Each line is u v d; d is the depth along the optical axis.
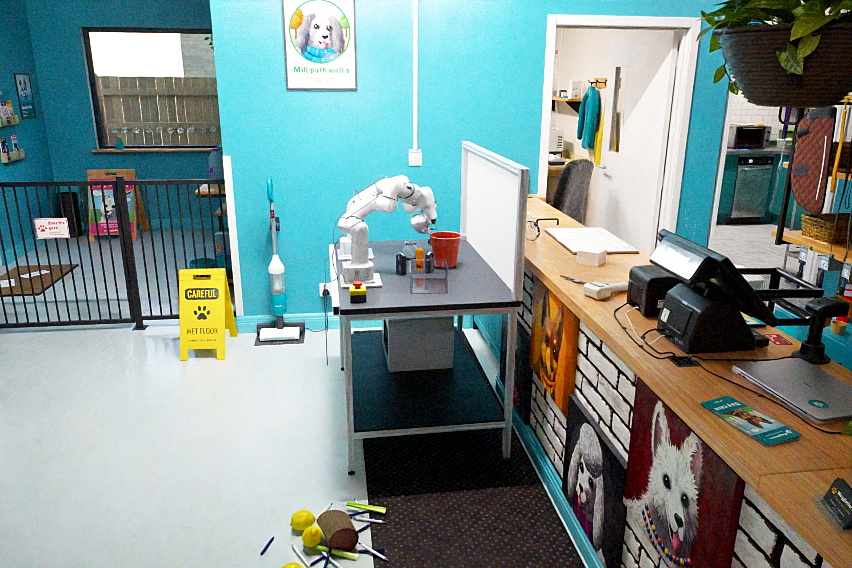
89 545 2.509
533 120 4.446
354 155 4.346
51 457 3.081
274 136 4.237
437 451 3.150
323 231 4.468
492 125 4.416
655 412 1.835
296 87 4.155
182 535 2.567
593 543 2.334
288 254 4.480
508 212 2.962
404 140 4.363
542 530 2.606
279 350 4.297
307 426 3.370
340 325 3.918
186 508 2.727
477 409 3.086
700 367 1.865
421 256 3.234
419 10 4.135
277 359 4.161
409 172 4.431
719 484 1.534
